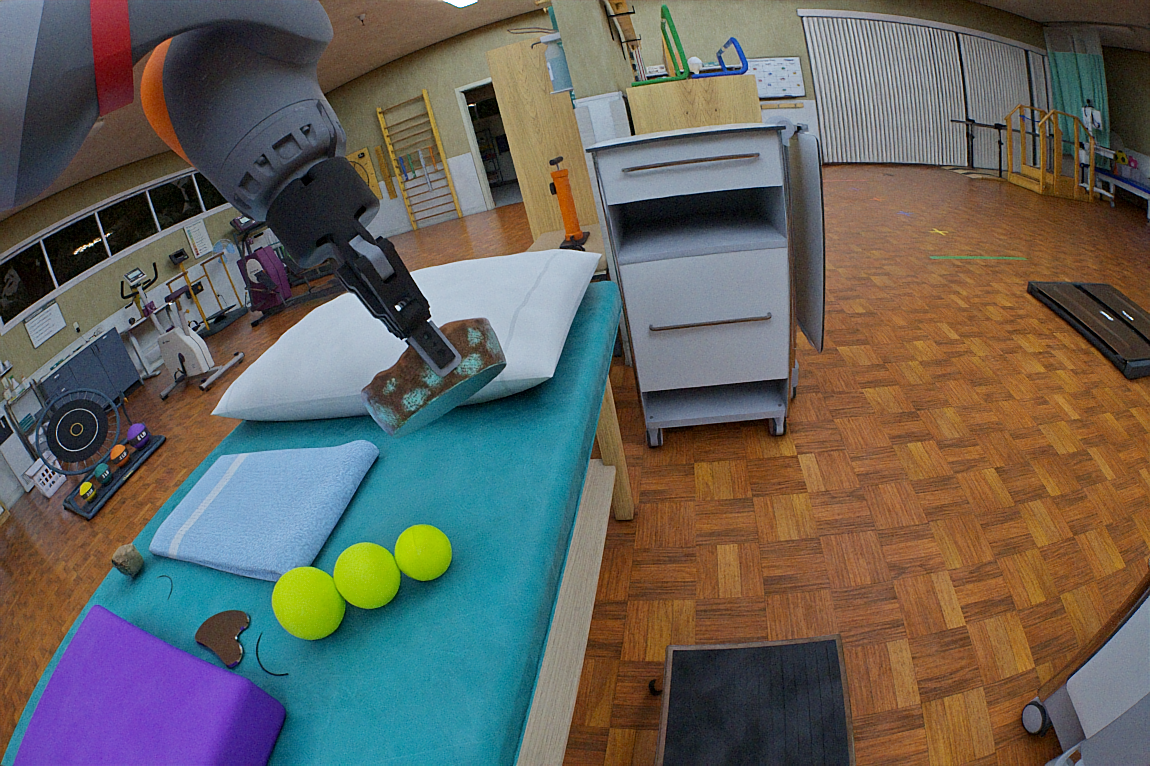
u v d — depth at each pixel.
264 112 0.217
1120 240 1.936
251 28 0.174
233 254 6.276
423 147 6.724
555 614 0.771
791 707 0.499
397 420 0.340
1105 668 0.210
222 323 5.273
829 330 1.744
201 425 2.494
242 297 6.111
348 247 0.263
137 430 2.261
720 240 1.045
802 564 0.928
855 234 2.740
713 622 0.876
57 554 1.538
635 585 1.007
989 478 0.910
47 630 1.017
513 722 0.276
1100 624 0.435
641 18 5.060
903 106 4.780
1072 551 0.616
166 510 0.549
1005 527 0.775
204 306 5.750
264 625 0.343
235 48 0.184
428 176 6.926
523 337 0.552
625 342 1.809
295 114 0.230
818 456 1.192
